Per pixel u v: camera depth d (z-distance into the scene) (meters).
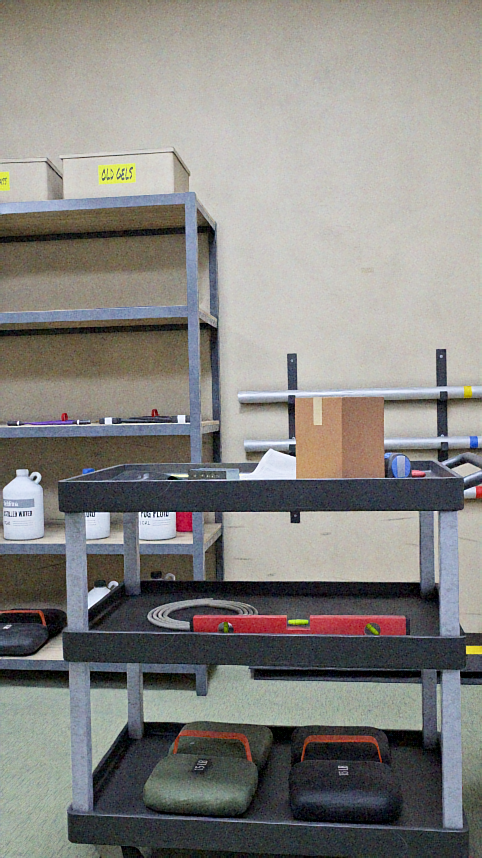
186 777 1.756
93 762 2.393
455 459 1.995
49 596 3.525
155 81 3.403
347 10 3.292
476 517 3.278
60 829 2.014
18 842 1.958
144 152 2.967
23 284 3.503
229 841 1.645
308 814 1.671
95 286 3.461
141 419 3.130
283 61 3.331
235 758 1.852
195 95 3.383
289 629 1.666
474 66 3.233
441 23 3.245
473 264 3.254
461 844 1.585
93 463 3.483
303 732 1.993
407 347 3.296
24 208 2.967
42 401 3.505
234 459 3.402
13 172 3.047
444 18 3.243
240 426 3.395
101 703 2.872
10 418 3.526
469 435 3.273
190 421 2.904
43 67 3.465
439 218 3.266
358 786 1.699
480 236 3.247
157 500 1.646
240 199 3.370
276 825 1.632
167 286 3.420
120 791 1.846
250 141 3.358
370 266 3.307
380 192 3.294
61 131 3.462
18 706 2.861
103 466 3.477
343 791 1.687
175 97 3.394
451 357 3.275
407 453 3.308
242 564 3.409
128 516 2.121
